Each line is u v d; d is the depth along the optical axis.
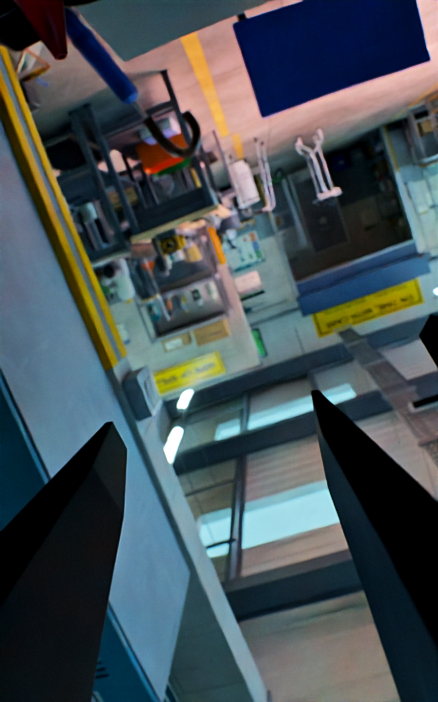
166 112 2.974
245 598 4.481
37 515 0.086
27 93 1.458
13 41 1.098
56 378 1.043
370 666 3.692
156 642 1.078
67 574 0.086
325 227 12.949
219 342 5.876
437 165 9.820
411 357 9.799
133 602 1.043
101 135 3.002
